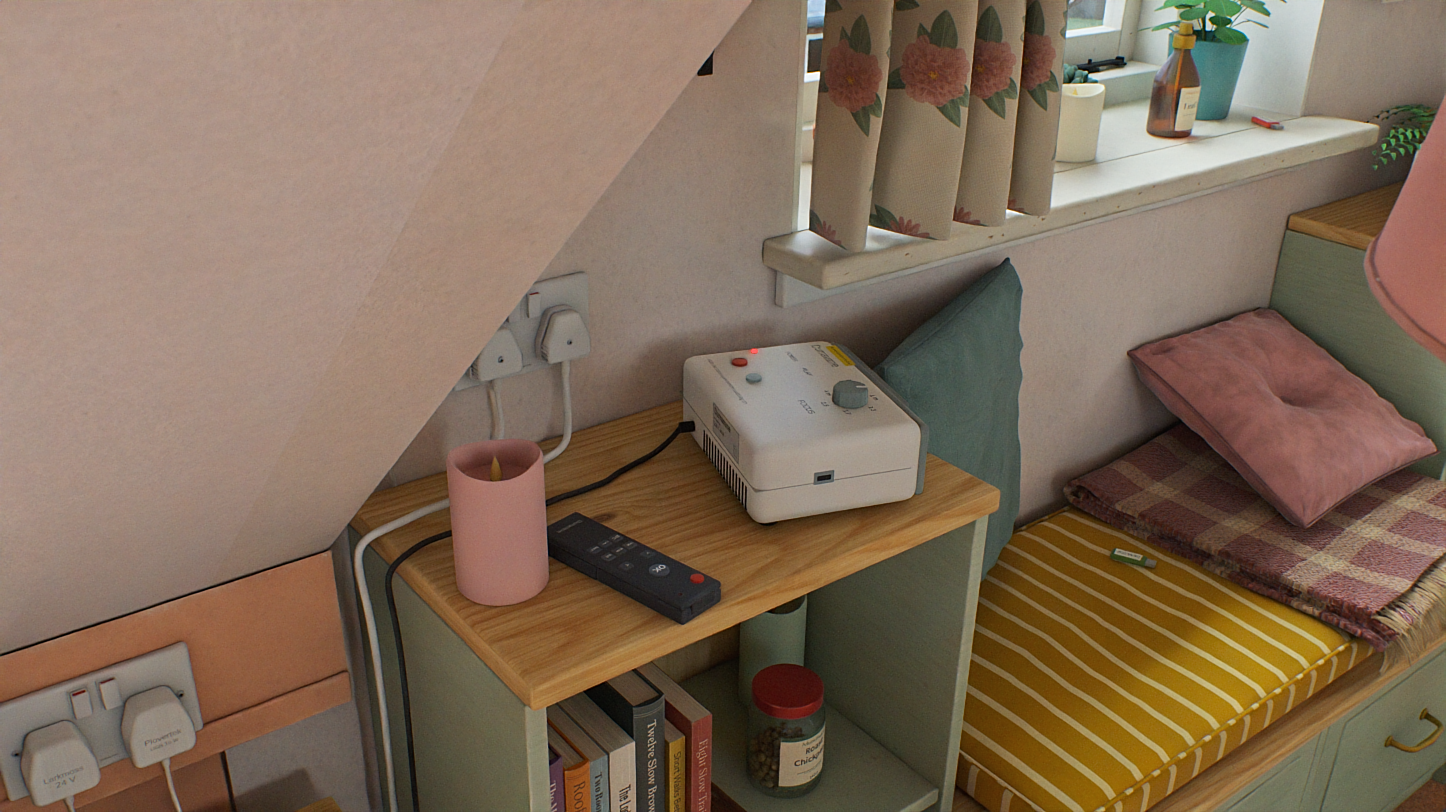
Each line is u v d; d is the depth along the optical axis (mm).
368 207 521
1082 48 2059
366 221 533
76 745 999
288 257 534
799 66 1334
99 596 944
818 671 1518
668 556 1069
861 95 1243
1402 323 392
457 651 1045
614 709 1163
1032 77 1358
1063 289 1763
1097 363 1882
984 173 1356
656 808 1195
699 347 1389
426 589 1066
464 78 456
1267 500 1806
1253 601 1676
